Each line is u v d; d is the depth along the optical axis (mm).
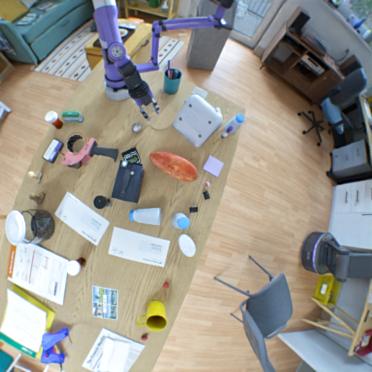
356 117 1934
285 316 887
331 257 1235
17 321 366
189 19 397
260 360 502
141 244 549
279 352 1302
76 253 492
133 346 463
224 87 1649
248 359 1221
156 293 530
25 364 742
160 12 1417
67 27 1210
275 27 1399
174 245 573
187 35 1714
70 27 1247
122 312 490
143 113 503
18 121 1113
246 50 1905
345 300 1303
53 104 1223
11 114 1098
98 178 552
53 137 530
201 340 1179
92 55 1034
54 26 1057
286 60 1741
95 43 940
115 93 565
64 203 509
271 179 1578
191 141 641
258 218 1478
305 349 1020
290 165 1674
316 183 1746
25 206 467
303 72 1590
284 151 1685
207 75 1632
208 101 699
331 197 1794
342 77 1296
